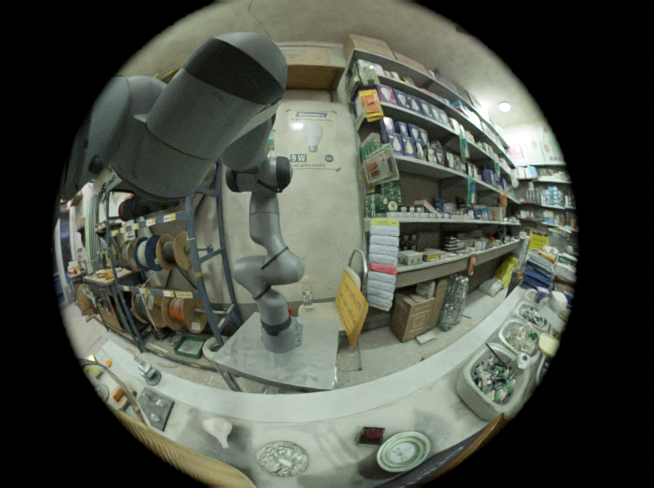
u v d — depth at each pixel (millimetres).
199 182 127
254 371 434
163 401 118
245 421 168
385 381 265
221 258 1220
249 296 1301
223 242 1146
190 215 707
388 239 868
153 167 72
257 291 508
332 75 849
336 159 1201
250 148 250
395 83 818
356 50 682
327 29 617
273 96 93
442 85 803
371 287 996
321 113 1111
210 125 79
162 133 59
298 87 1008
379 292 956
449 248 1219
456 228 1471
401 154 895
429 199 1361
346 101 1108
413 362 952
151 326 971
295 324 645
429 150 915
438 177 1269
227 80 55
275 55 57
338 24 512
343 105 1115
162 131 58
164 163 76
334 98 1092
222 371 458
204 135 82
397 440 102
